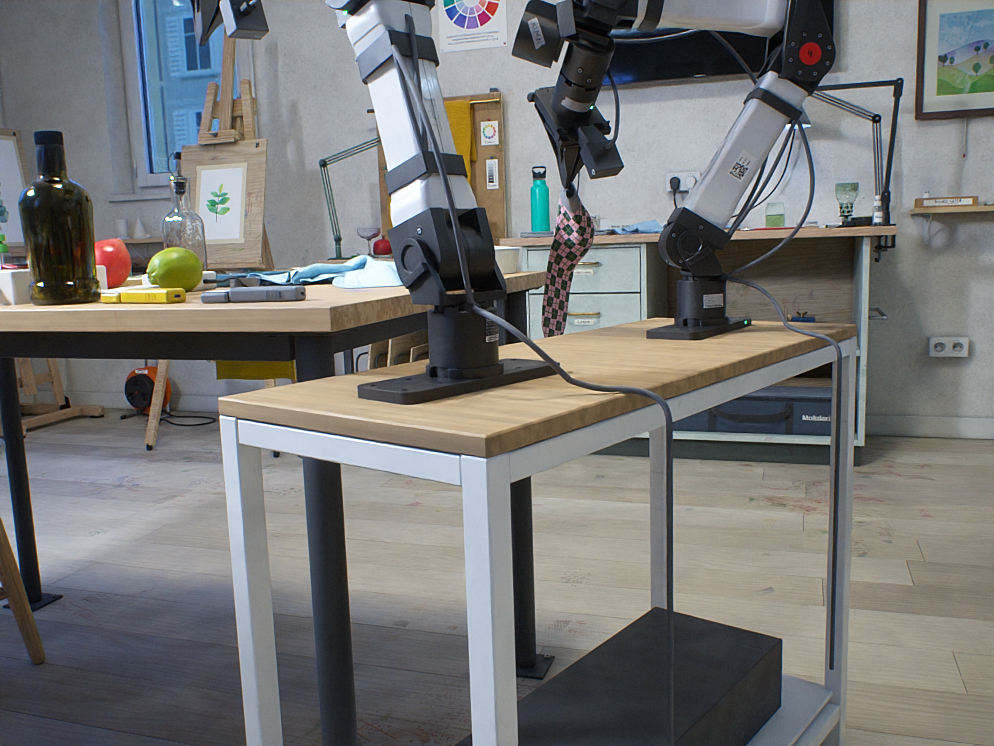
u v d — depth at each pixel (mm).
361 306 922
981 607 1873
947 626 1789
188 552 2384
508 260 1510
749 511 2574
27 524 2031
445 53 3781
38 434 4017
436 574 2169
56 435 3981
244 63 4091
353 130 3969
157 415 3607
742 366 908
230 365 1906
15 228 4191
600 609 1933
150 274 1155
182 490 3001
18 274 1081
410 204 776
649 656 1172
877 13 3241
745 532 2395
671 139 3540
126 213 4425
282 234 4162
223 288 1335
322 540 942
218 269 3483
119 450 3639
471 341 769
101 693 1633
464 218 808
